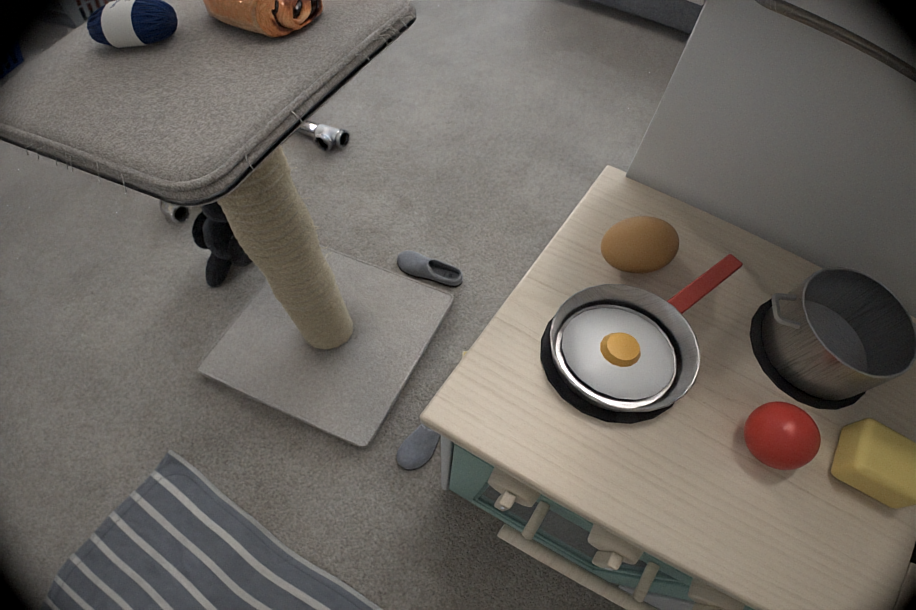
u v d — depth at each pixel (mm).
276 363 842
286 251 568
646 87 1363
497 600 692
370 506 755
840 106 268
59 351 861
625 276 358
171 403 823
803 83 271
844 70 249
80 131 286
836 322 340
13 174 1105
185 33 346
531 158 1176
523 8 1577
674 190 396
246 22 325
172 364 861
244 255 911
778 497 278
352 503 756
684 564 258
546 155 1184
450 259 1009
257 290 950
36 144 293
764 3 217
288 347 858
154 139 281
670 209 396
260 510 742
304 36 344
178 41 340
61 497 725
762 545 264
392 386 830
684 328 314
